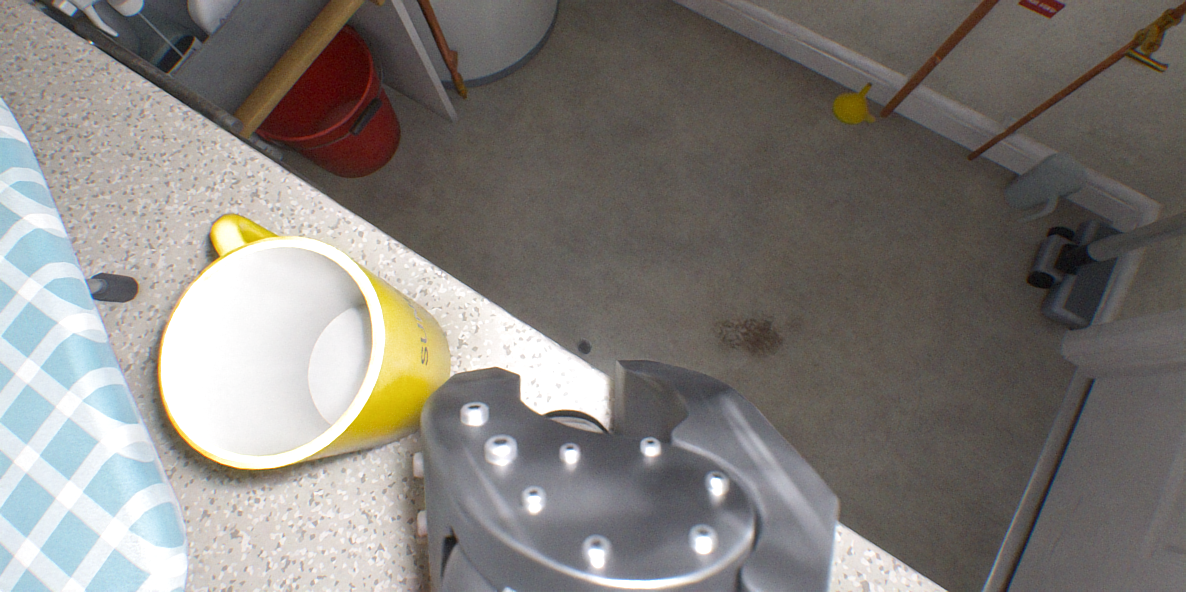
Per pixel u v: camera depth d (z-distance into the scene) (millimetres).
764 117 1291
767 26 1283
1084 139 1082
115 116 318
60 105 321
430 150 1303
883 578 242
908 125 1273
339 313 274
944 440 1097
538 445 109
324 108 1316
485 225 1250
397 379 197
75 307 200
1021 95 1079
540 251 1229
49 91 324
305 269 218
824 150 1265
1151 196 1104
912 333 1152
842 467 1092
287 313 240
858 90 1292
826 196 1236
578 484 96
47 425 185
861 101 1235
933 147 1256
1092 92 992
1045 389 1113
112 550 174
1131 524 869
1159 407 938
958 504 1066
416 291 284
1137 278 1060
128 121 317
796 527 84
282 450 193
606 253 1222
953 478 1078
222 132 313
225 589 251
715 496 92
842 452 1099
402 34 1015
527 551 79
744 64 1329
